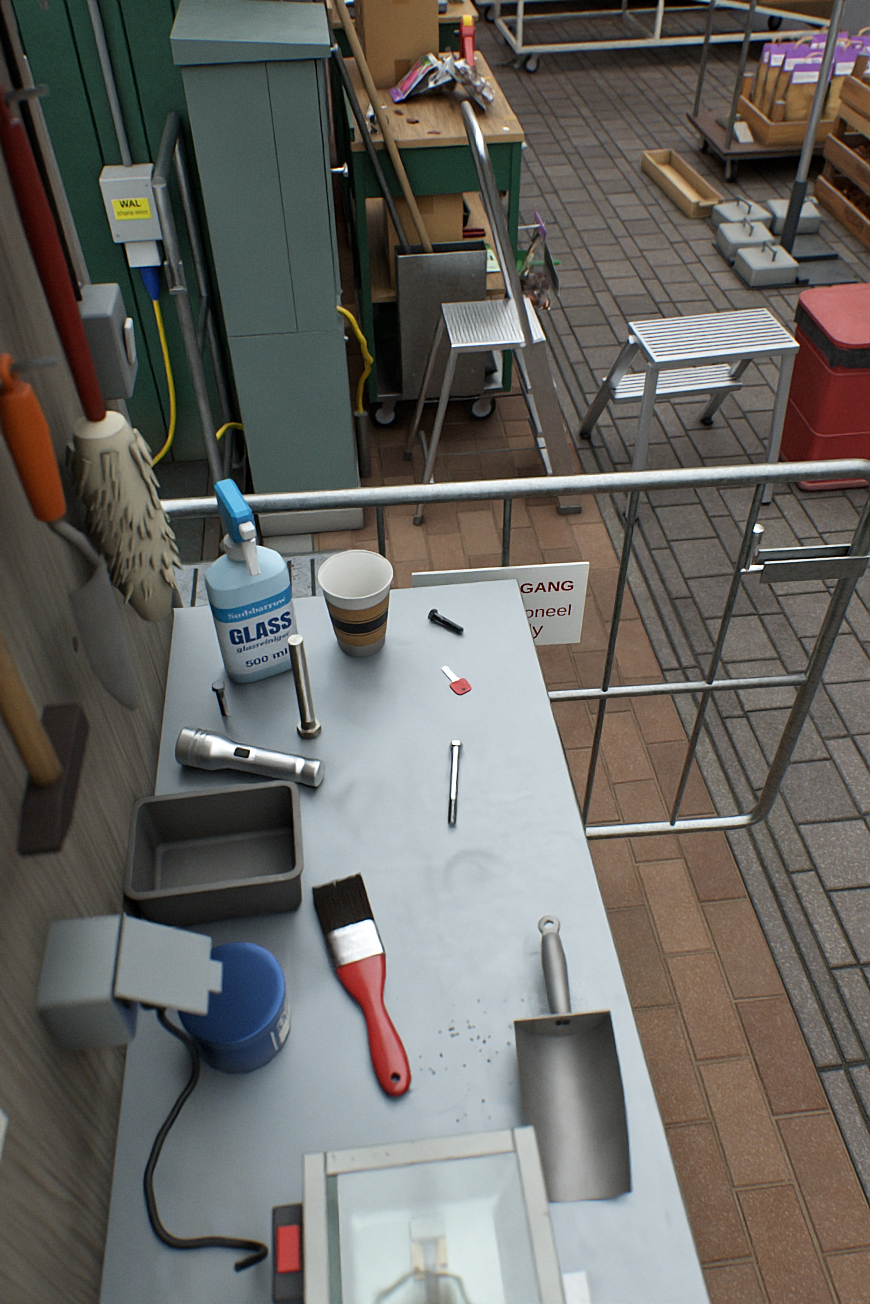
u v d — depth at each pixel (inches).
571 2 293.43
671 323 106.60
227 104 82.19
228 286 92.90
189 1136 33.08
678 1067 69.59
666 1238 30.66
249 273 92.26
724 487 118.70
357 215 108.48
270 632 46.21
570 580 57.66
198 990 28.44
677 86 232.04
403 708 46.58
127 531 34.35
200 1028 32.96
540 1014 35.85
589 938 37.96
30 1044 25.98
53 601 31.34
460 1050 34.97
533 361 102.86
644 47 256.50
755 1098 67.99
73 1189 28.27
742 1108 67.54
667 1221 31.00
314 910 39.05
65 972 27.26
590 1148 32.43
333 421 104.18
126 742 39.01
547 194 185.93
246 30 81.03
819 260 162.32
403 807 42.51
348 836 41.50
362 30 114.01
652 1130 32.93
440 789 43.16
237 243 90.22
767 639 100.07
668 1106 67.73
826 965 75.07
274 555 44.78
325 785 43.44
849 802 85.55
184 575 108.17
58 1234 26.76
